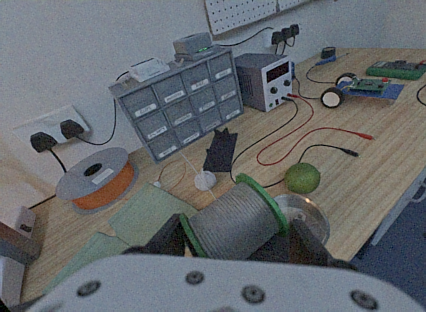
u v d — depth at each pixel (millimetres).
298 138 528
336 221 332
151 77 515
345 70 793
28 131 493
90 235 437
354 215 332
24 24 441
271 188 420
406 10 1229
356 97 617
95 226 455
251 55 718
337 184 388
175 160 585
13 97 480
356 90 560
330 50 918
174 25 619
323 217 306
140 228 414
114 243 399
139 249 93
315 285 50
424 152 397
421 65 616
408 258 888
